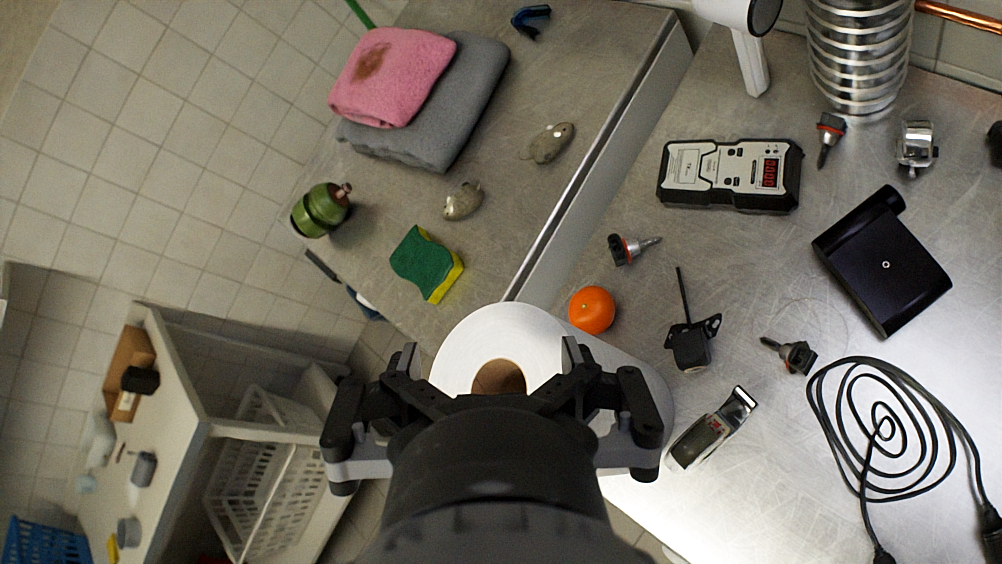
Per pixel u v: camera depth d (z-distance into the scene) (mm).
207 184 1459
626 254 550
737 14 407
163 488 1125
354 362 2163
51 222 1154
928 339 394
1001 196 382
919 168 432
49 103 1035
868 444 400
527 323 349
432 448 155
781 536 416
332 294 1992
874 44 378
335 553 1935
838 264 429
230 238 1590
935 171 422
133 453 1257
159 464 1164
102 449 1330
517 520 112
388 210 815
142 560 1115
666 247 557
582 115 667
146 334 1387
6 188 1030
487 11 837
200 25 1236
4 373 1177
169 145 1323
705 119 572
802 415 438
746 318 491
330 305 2007
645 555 119
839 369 431
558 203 648
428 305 713
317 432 1469
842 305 444
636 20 665
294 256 1798
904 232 403
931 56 485
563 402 218
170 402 1202
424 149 730
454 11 887
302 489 1643
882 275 405
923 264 387
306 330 1972
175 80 1256
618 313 565
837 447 411
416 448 162
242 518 1756
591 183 673
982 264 381
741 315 494
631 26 666
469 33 750
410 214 784
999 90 450
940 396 376
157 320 1404
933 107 435
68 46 1012
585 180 662
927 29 455
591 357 271
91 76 1087
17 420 1246
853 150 473
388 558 98
